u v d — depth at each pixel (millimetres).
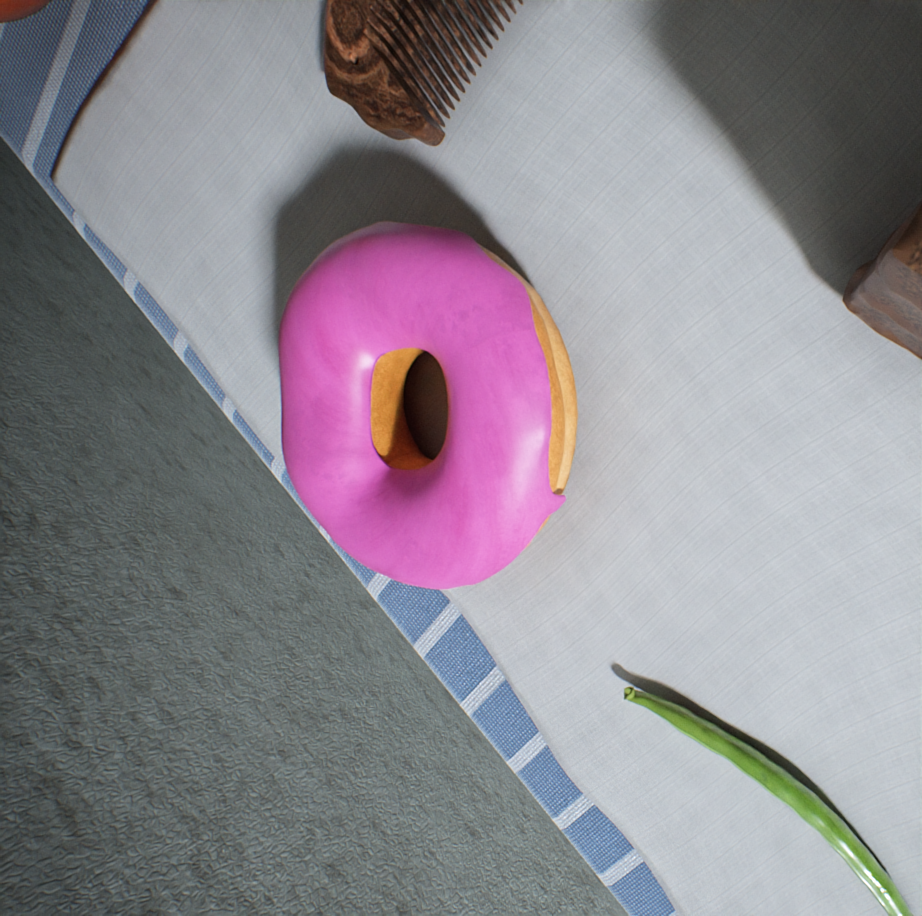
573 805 202
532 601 186
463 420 133
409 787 281
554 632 186
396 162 165
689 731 174
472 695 201
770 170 144
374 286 132
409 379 178
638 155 150
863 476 154
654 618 178
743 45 139
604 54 146
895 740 169
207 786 218
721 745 173
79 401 267
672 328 157
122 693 215
